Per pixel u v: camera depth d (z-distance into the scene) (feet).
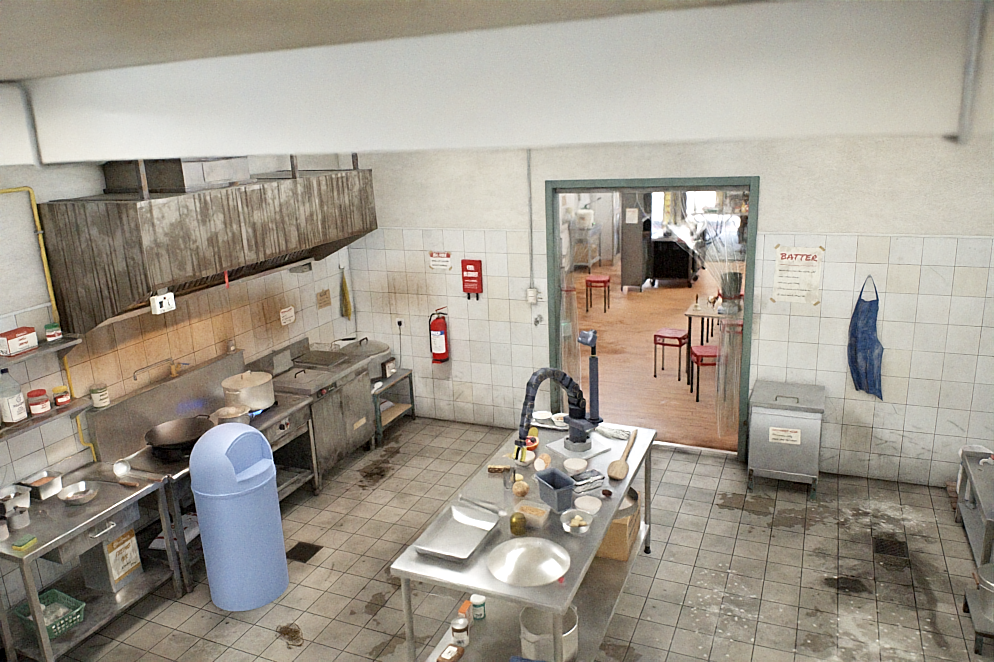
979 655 12.130
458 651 11.742
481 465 19.621
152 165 14.203
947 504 16.648
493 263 20.621
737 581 14.399
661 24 5.423
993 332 16.125
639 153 18.214
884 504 16.817
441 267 21.330
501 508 12.135
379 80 6.468
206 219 13.902
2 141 8.676
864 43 4.936
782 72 5.185
